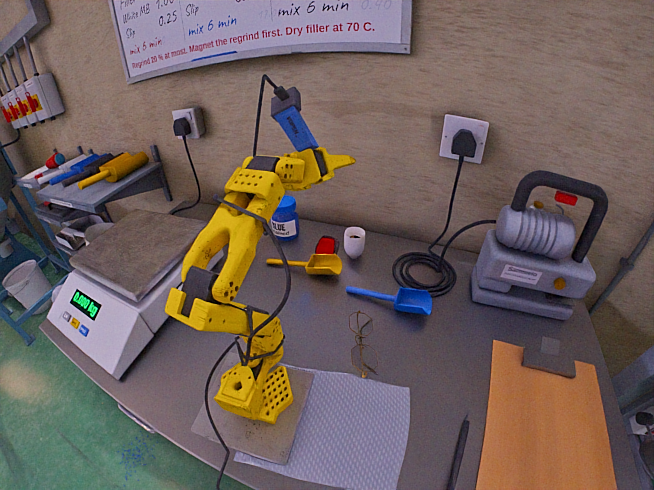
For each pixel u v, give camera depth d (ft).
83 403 3.617
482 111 1.514
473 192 1.875
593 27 0.936
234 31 1.649
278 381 1.253
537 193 1.669
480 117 1.543
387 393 1.279
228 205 0.864
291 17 1.491
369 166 2.063
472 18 1.189
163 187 2.954
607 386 1.103
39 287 5.009
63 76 2.456
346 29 1.453
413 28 1.350
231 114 2.160
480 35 1.233
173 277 1.621
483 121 1.455
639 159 1.197
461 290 1.790
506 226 1.357
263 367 1.171
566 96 1.224
